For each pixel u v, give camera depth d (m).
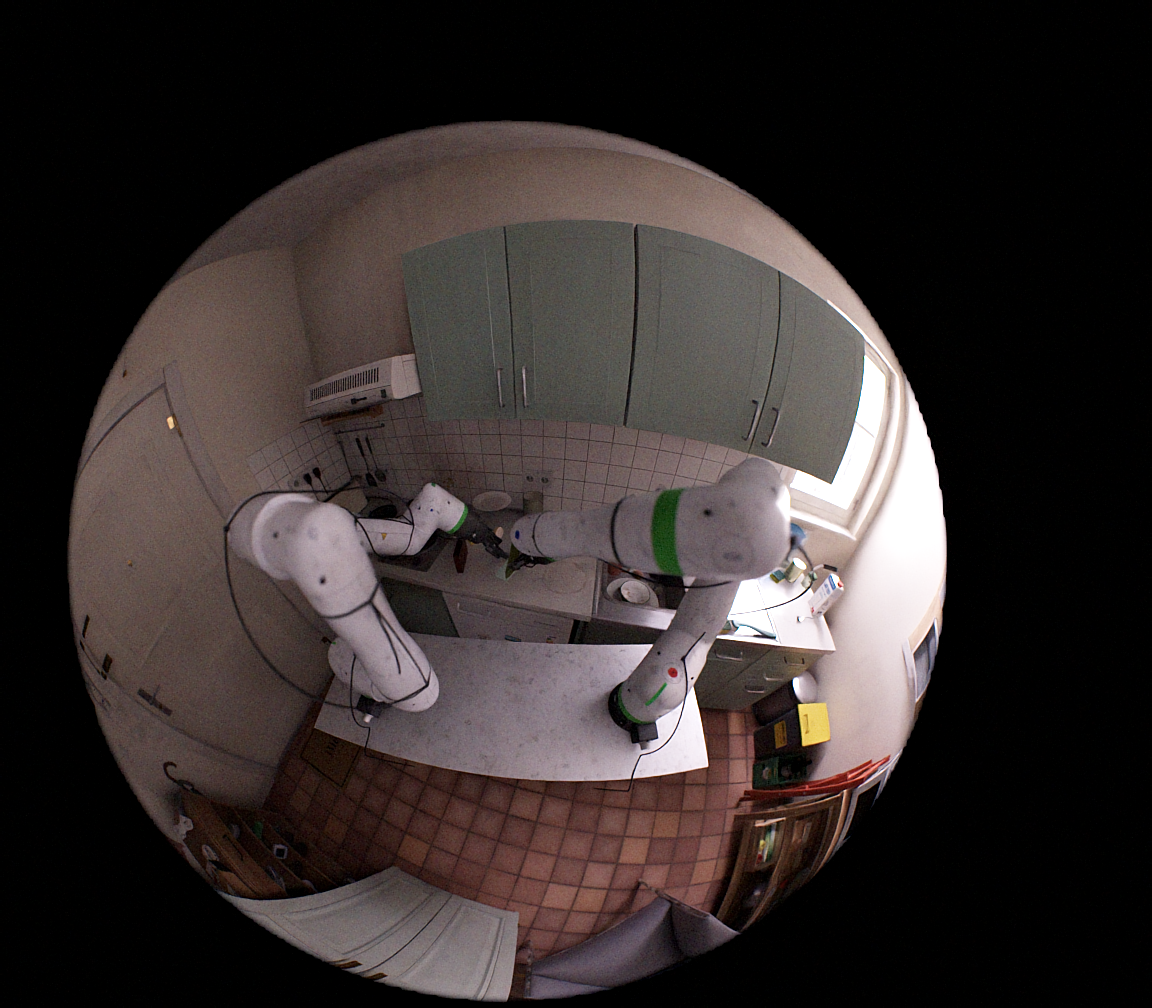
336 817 0.915
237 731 0.836
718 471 0.879
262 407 0.857
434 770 1.185
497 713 0.655
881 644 0.400
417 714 0.656
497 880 0.733
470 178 0.301
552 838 0.893
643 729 0.526
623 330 0.476
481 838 0.912
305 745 1.211
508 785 1.122
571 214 0.397
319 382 0.678
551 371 0.609
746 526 0.205
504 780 1.143
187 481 0.596
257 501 0.266
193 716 0.595
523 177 0.287
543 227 0.326
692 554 0.265
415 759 0.563
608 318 0.467
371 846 0.823
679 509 0.274
